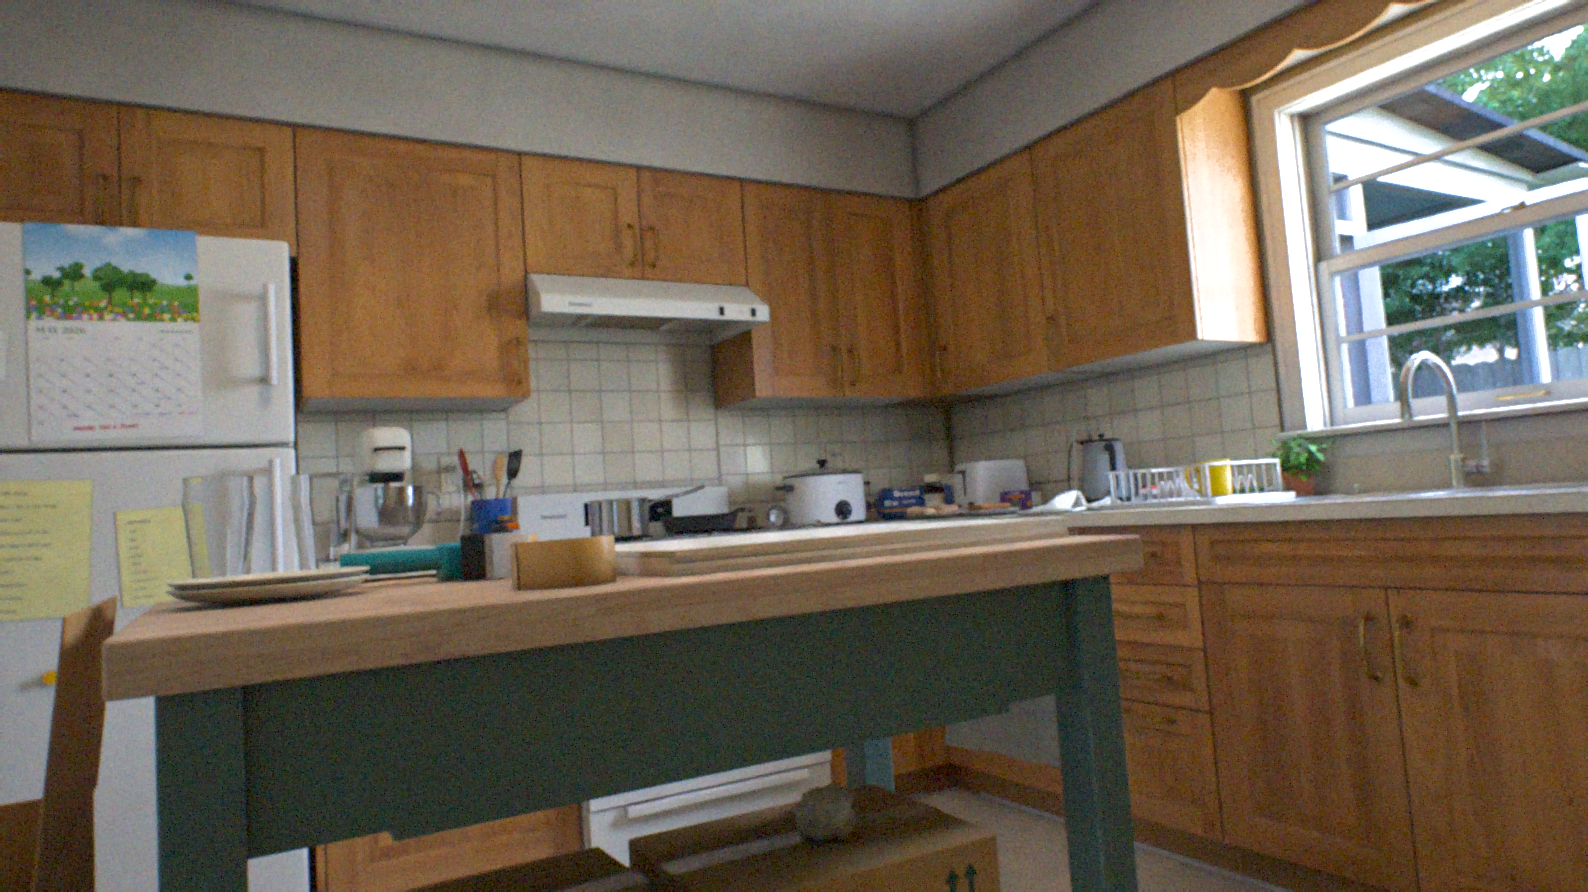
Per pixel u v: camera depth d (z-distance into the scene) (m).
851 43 3.155
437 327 2.890
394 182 2.869
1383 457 2.617
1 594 1.976
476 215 2.978
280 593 1.046
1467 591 1.911
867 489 3.957
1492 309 2.476
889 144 3.749
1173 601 2.506
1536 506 1.774
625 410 3.482
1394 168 2.713
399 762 0.862
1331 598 2.146
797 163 3.534
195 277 2.197
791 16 2.957
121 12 2.548
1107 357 3.035
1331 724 2.154
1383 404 2.707
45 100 2.472
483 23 2.876
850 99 3.587
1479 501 1.855
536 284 2.971
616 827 2.665
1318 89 2.757
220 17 2.661
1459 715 1.930
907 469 4.063
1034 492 3.334
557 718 0.934
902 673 1.132
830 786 1.349
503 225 3.014
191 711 0.774
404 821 0.860
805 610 1.020
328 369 2.733
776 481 3.755
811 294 3.547
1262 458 2.935
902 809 1.444
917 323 3.767
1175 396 3.198
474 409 3.203
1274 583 2.263
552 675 0.935
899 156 3.767
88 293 2.096
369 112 2.827
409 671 0.874
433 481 3.140
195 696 0.776
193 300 2.191
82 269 2.095
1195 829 2.463
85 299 2.093
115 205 2.524
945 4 2.949
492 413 3.252
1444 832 1.957
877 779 1.698
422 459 3.130
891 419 4.048
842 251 3.627
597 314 3.171
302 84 2.746
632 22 2.928
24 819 1.169
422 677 0.878
